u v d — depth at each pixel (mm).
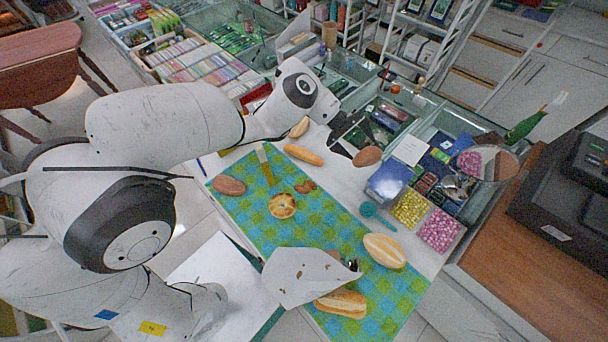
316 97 513
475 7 1507
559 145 760
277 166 908
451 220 774
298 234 760
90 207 216
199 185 1847
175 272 808
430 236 731
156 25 1496
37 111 2141
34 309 252
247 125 485
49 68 1641
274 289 672
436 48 1655
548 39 1480
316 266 691
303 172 891
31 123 2280
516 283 623
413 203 799
